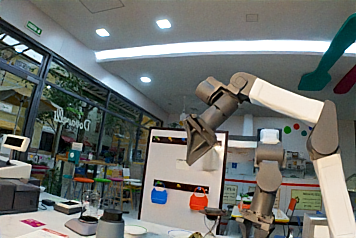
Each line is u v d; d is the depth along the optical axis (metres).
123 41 3.744
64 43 3.438
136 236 0.735
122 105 7.378
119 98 5.675
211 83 0.604
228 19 2.865
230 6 2.599
